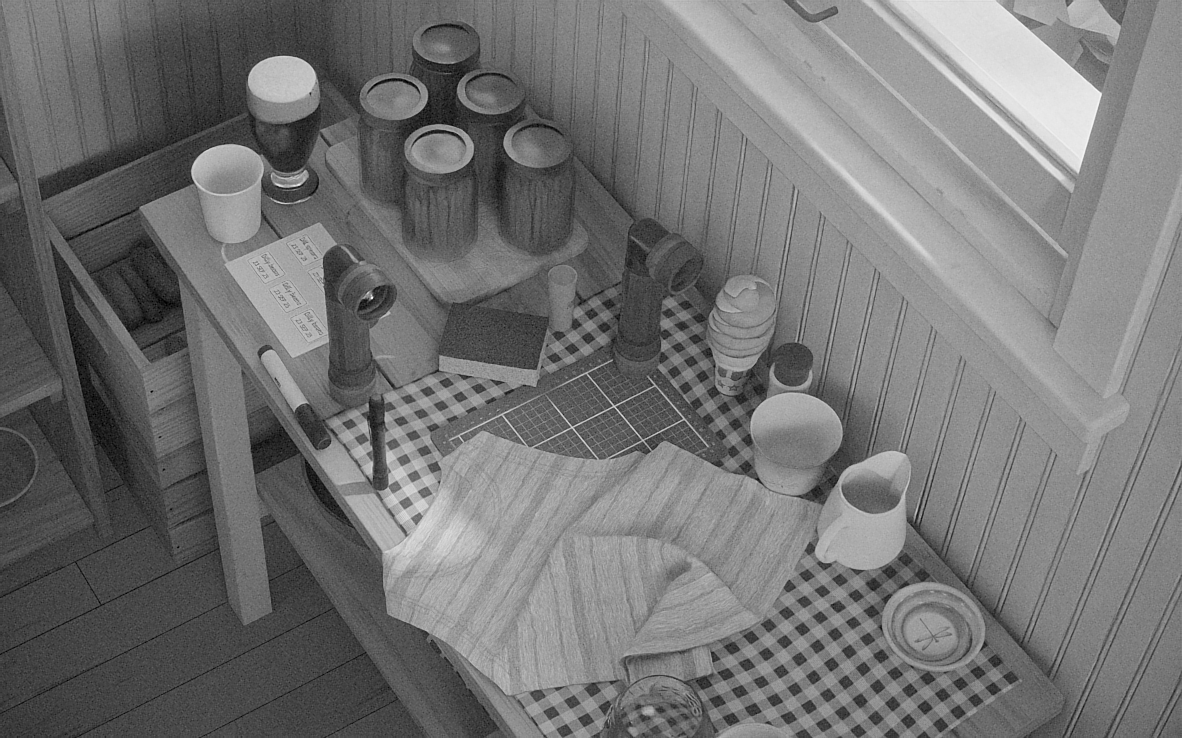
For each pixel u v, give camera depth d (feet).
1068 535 6.062
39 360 8.677
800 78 6.337
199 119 9.525
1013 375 5.889
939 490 6.597
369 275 6.401
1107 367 5.480
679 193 7.305
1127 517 5.770
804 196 6.591
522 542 6.559
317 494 8.474
